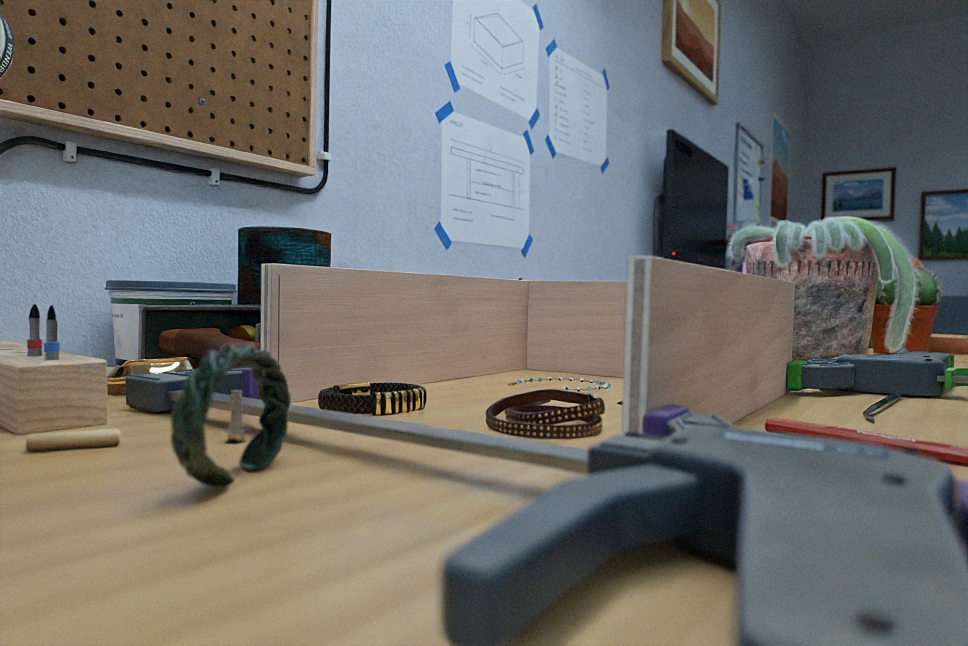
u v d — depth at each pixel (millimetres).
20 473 262
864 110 3570
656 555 195
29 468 270
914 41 3428
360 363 505
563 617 155
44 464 277
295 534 205
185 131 693
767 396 491
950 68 3340
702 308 348
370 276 510
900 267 756
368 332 511
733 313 400
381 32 957
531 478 276
